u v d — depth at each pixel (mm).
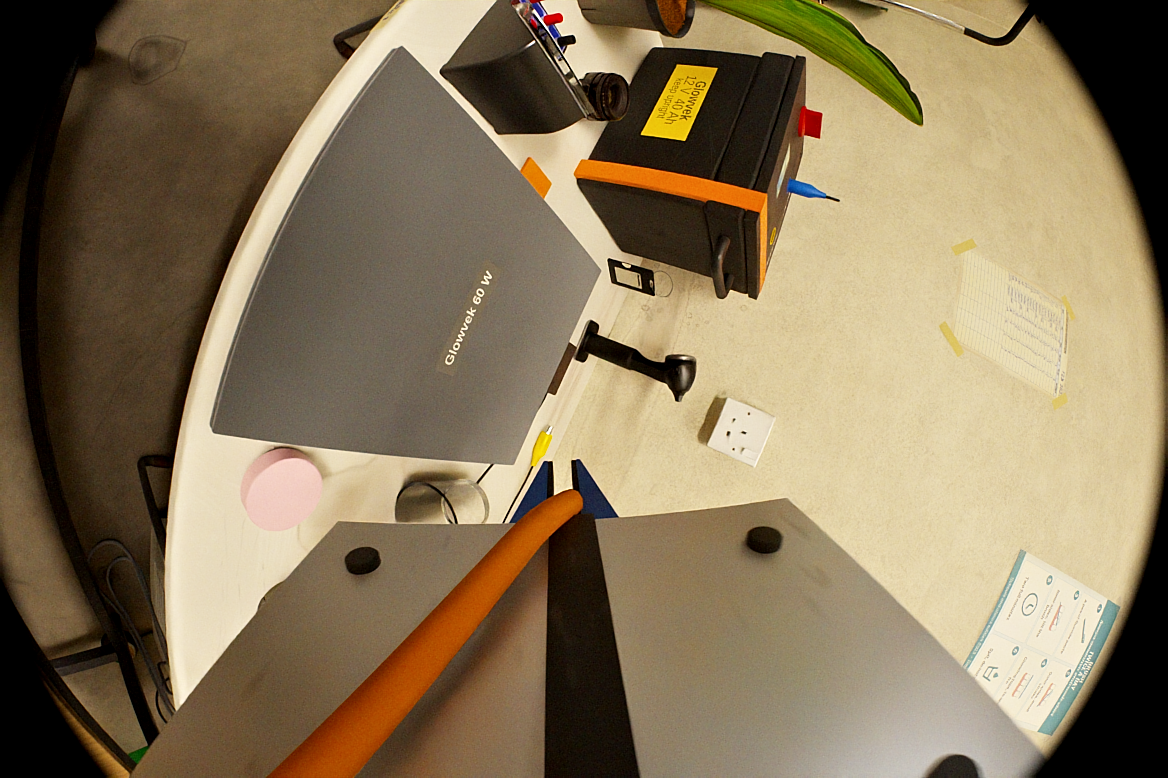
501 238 399
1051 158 388
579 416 769
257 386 242
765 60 394
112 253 434
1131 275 271
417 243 318
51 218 279
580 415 769
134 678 434
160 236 519
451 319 387
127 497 579
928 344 528
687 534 65
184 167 503
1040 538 367
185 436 218
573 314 574
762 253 460
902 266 563
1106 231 311
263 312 228
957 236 515
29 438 324
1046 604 326
